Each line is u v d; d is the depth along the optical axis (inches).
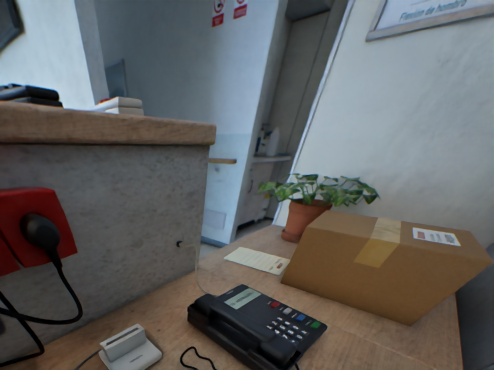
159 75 81.71
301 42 96.34
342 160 27.55
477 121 19.90
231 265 24.60
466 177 21.85
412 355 14.20
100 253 14.08
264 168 109.09
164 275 20.33
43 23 51.03
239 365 13.43
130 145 11.84
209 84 71.63
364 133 25.07
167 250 18.73
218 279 22.01
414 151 23.26
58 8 45.82
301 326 14.40
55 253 9.94
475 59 18.51
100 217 12.78
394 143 23.92
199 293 19.90
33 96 9.65
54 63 55.60
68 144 9.85
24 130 8.24
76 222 11.94
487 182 21.17
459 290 22.48
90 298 15.46
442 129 21.38
